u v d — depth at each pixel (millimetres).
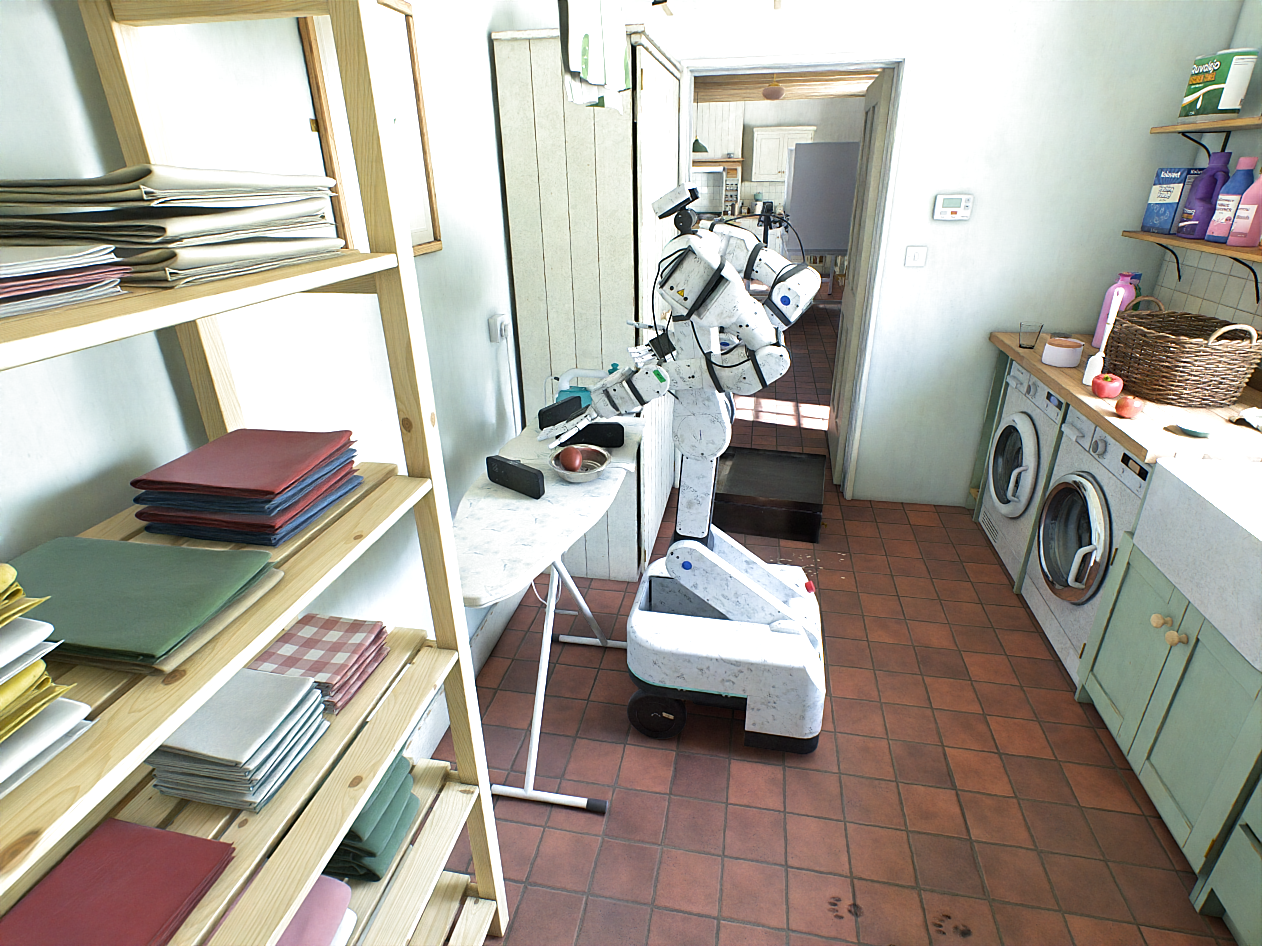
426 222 1806
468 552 1423
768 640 1921
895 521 3331
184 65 1048
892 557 3026
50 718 558
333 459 975
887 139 2925
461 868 1703
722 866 1698
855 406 3392
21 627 538
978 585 2815
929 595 2754
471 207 2096
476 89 2076
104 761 551
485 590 1293
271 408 1285
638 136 2157
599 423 1912
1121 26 2562
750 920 1575
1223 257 2474
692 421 1763
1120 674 1934
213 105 1107
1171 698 1691
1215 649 1545
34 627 541
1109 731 2083
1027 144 2773
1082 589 2153
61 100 871
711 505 1922
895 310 3135
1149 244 2838
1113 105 2667
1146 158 2718
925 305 3102
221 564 762
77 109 891
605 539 2812
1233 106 2323
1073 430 2325
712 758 2010
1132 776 1929
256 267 742
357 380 1556
